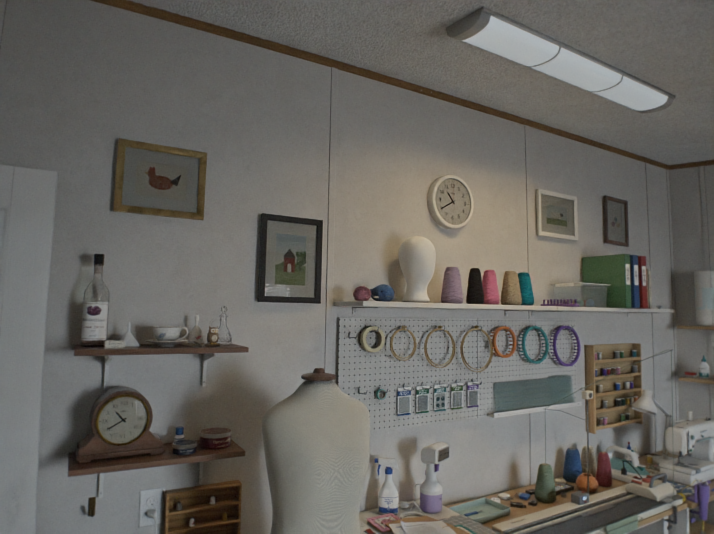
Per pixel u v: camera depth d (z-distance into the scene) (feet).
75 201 5.217
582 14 5.235
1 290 4.386
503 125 8.656
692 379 10.144
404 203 7.424
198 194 5.812
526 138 8.916
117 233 5.406
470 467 7.690
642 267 8.908
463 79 7.347
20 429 4.364
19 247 4.475
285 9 5.617
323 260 6.666
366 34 6.121
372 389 6.819
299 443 4.474
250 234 6.179
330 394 4.815
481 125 8.379
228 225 6.046
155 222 5.617
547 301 8.322
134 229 5.498
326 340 6.580
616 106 7.924
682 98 7.290
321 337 6.564
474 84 7.485
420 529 5.843
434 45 6.269
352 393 6.656
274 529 4.581
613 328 9.848
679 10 4.939
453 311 7.748
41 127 5.101
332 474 4.501
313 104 6.770
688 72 6.391
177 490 5.451
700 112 7.815
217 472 5.748
